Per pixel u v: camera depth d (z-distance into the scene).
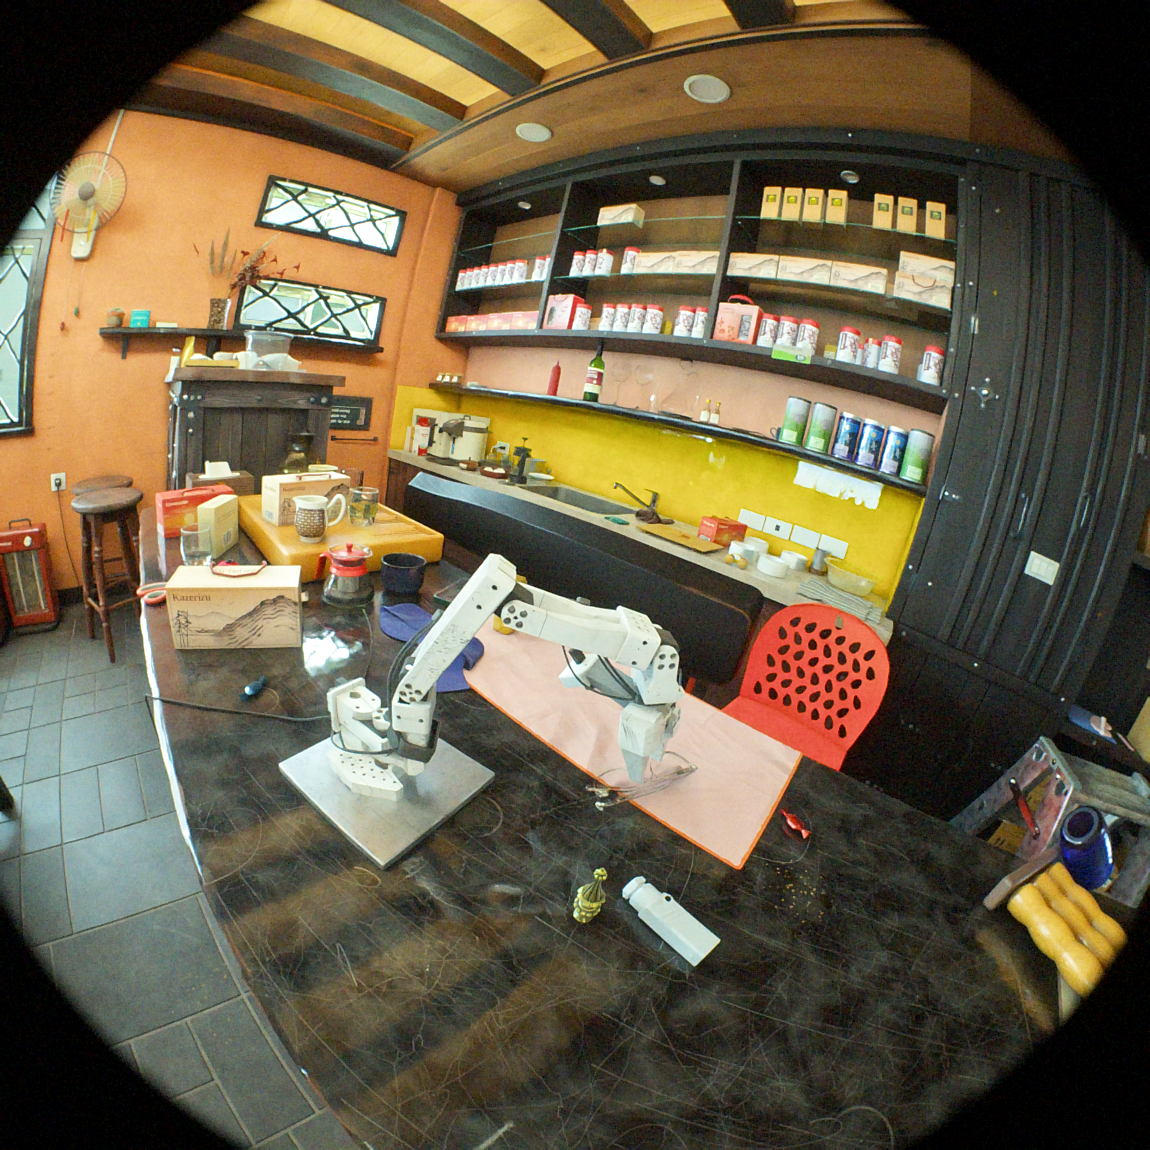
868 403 1.537
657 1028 0.237
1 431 0.937
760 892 0.373
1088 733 0.851
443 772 0.453
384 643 0.689
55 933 0.394
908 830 0.458
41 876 0.478
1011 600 1.043
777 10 0.556
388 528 1.046
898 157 0.941
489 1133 0.145
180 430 1.053
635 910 0.345
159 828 0.815
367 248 2.113
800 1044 0.214
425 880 0.336
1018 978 0.215
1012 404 0.936
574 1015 0.243
